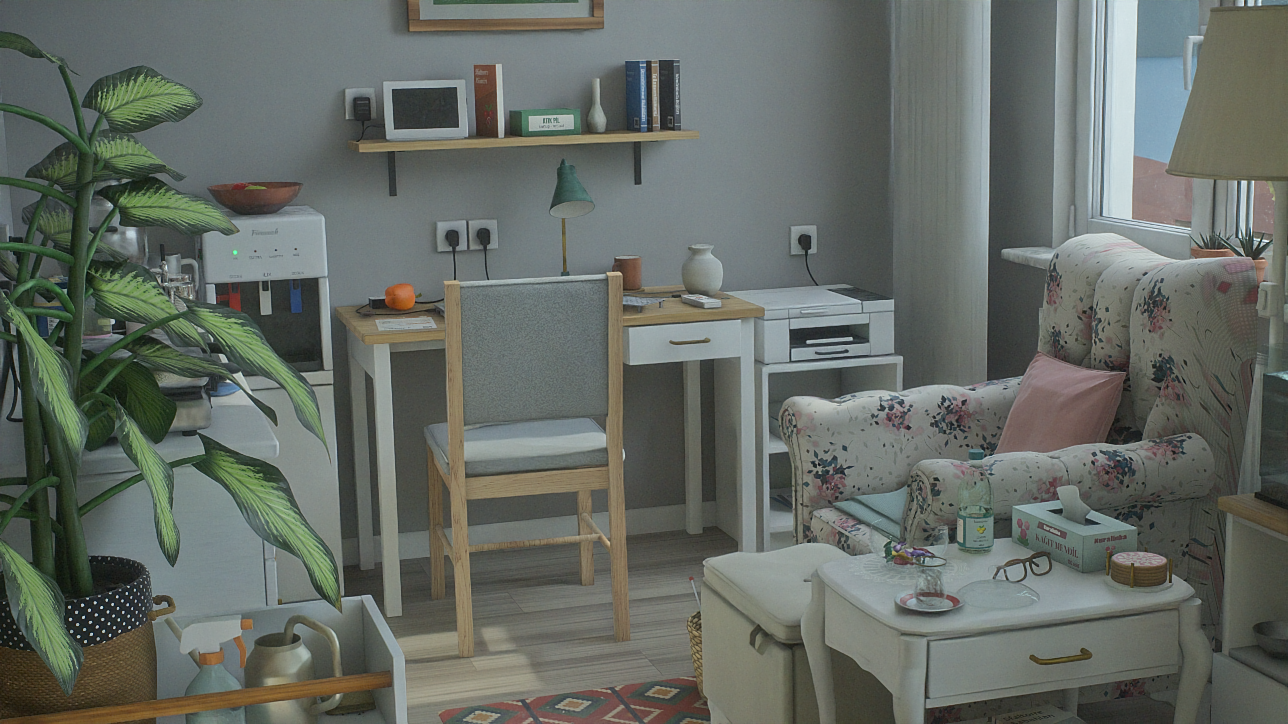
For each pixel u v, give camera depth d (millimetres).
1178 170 3305
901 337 5426
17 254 3992
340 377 5066
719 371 5336
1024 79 5081
